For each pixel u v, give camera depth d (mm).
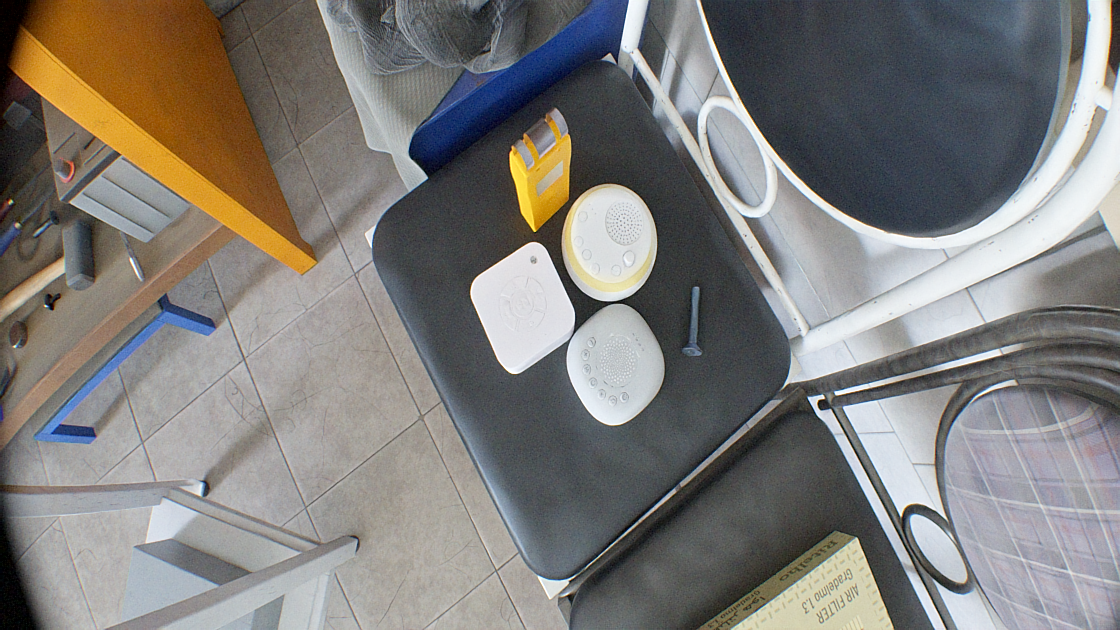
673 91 979
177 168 694
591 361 585
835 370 912
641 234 598
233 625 775
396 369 1101
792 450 621
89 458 1040
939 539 833
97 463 1039
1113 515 290
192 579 784
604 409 580
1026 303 494
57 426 942
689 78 905
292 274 1126
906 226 399
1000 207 324
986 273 369
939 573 586
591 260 591
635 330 594
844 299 793
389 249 637
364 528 1045
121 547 1012
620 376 584
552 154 514
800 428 629
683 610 586
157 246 853
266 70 1208
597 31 716
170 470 1046
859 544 554
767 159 555
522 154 486
